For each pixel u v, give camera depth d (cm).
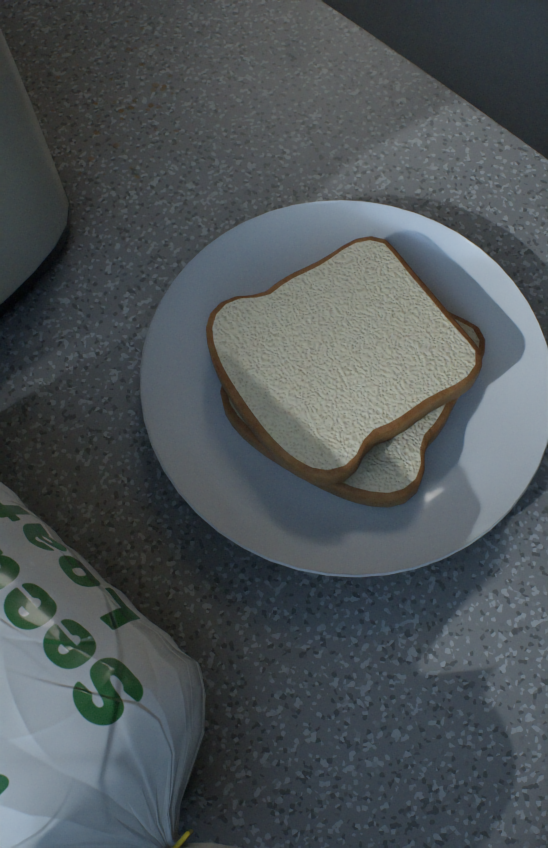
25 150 39.4
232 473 41.6
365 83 52.8
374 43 54.2
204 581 40.7
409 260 46.3
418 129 51.4
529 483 40.7
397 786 37.3
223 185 49.5
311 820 36.7
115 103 51.8
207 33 54.3
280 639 39.7
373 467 40.5
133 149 50.5
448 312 42.3
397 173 50.1
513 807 37.0
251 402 40.7
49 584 29.4
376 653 39.5
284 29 54.5
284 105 51.9
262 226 46.3
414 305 42.5
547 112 94.3
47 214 43.7
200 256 45.3
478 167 50.4
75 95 52.1
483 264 45.5
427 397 40.4
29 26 54.4
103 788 26.5
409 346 41.6
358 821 36.7
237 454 42.2
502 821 36.7
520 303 44.6
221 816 36.7
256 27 54.5
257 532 39.9
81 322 45.9
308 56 53.6
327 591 40.6
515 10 84.5
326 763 37.6
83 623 28.8
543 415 42.2
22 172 39.8
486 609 40.4
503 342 44.3
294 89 52.5
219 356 41.7
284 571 41.0
